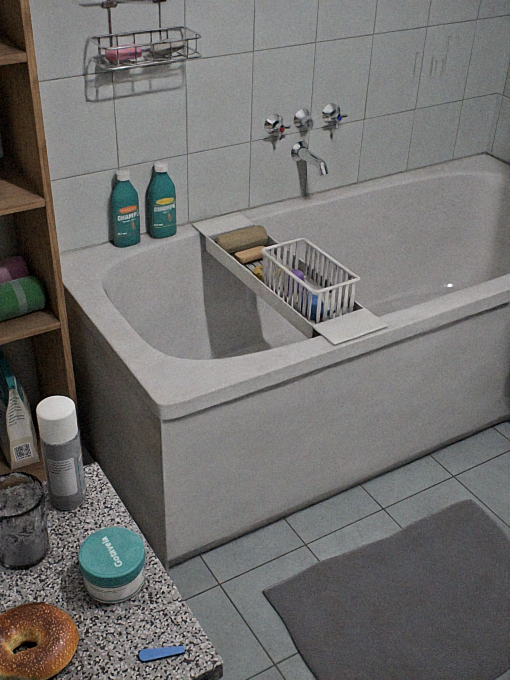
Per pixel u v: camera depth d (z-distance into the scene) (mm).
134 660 905
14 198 1786
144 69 2080
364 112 2525
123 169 2173
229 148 2335
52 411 1002
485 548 2133
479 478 2353
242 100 2276
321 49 2326
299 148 2450
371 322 1982
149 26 2029
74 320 2117
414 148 2714
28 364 2347
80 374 2218
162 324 2406
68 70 1980
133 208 2210
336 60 2372
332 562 2075
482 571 2073
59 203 2146
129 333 1925
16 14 1598
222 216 2417
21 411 2156
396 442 2256
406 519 2216
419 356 2108
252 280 2156
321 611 1960
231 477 1961
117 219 2206
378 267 2788
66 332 1998
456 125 2762
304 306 1994
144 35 2034
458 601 1996
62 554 1022
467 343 2191
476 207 2808
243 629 1920
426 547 2129
